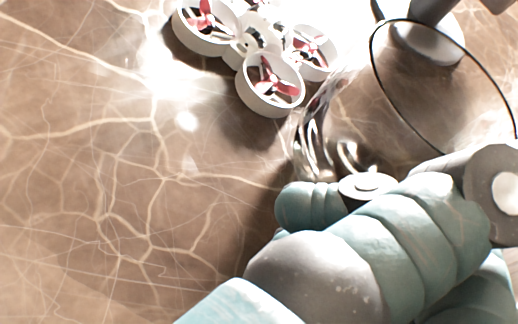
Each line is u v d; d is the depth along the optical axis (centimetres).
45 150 23.9
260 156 29.7
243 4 34.2
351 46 39.6
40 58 26.2
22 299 20.3
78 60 27.3
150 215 24.6
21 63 25.6
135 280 22.7
